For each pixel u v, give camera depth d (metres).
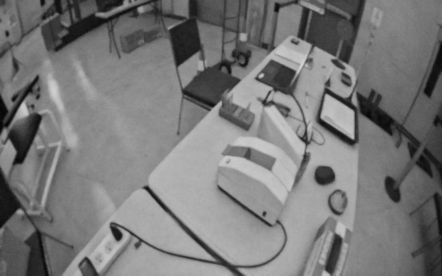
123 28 3.925
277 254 0.477
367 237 1.166
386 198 1.400
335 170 0.688
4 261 0.256
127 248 0.453
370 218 1.279
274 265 0.462
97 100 2.065
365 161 1.725
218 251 0.486
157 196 0.584
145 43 3.221
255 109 0.896
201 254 0.475
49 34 3.356
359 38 2.147
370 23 1.916
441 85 1.281
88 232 1.072
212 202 0.582
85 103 2.017
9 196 0.443
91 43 3.416
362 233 1.197
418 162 1.718
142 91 2.215
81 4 5.898
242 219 0.552
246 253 0.485
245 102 0.925
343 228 0.442
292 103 0.957
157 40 3.311
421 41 1.367
